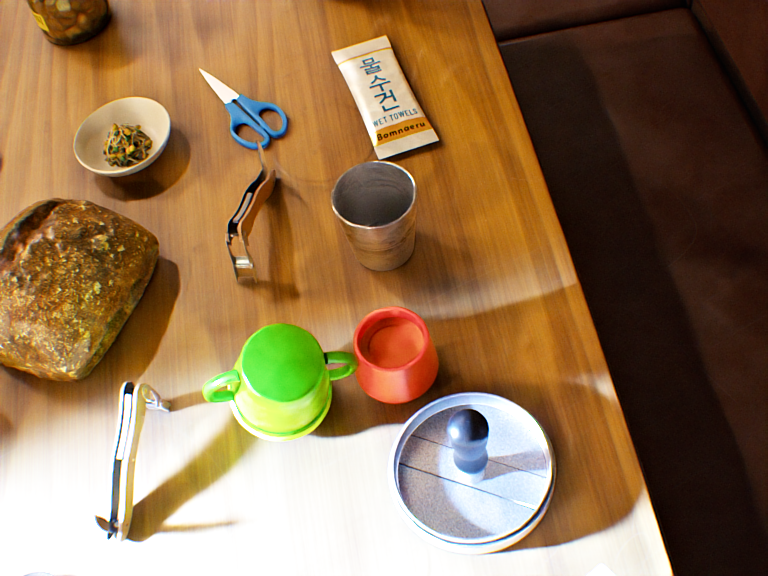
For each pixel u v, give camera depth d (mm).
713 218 1172
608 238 1175
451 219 882
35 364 804
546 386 781
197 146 968
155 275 888
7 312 796
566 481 735
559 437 755
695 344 1083
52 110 1025
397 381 746
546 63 1345
